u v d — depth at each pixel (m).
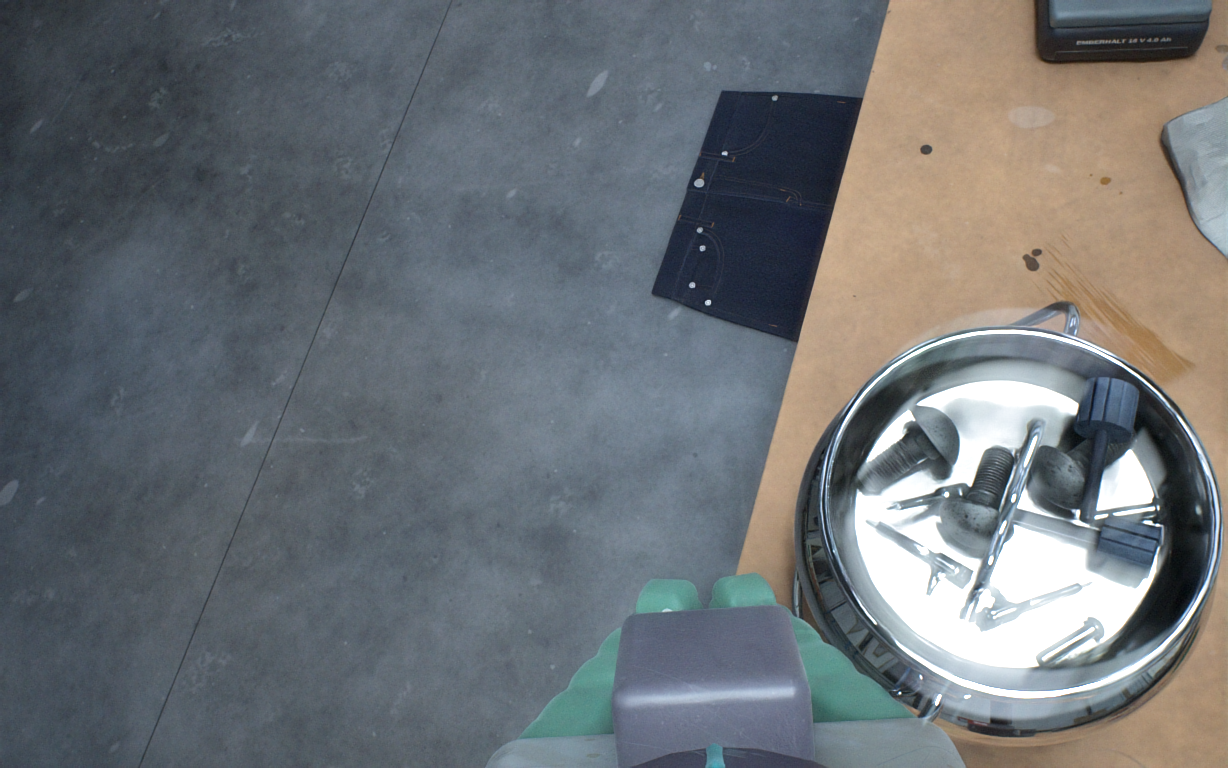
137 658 1.793
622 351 1.780
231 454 1.891
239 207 2.087
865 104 0.789
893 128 0.777
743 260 1.778
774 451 0.713
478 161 1.988
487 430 1.788
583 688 0.250
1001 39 0.781
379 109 2.090
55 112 2.303
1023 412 0.464
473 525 1.733
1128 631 0.423
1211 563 0.394
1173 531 0.430
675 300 1.784
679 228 1.828
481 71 2.062
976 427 0.467
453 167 1.997
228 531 1.838
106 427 1.977
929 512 0.459
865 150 0.776
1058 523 0.434
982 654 0.434
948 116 0.769
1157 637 0.399
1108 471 0.447
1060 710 0.433
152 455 1.930
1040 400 0.464
